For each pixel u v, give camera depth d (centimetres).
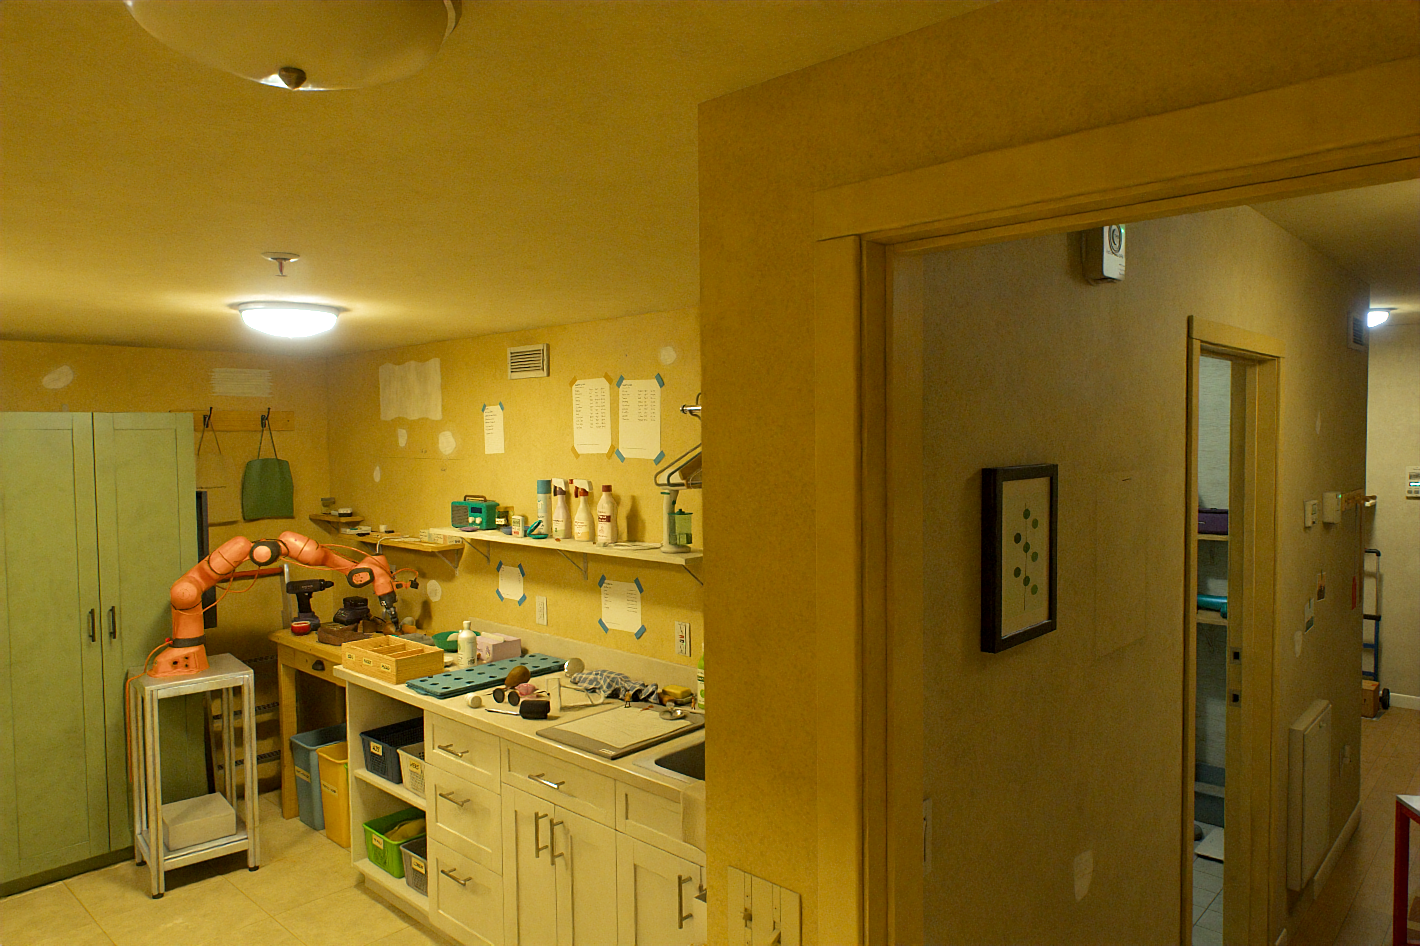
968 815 151.7
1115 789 200.3
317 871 390.5
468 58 104.0
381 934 340.8
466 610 415.8
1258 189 80.3
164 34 81.6
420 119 124.0
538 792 282.6
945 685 145.2
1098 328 187.5
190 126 125.8
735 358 116.6
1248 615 303.6
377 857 367.8
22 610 369.0
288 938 338.7
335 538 499.4
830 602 106.6
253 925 348.0
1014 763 163.7
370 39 81.8
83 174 148.2
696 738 275.2
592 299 293.6
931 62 96.7
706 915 135.1
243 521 469.6
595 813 264.6
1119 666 200.4
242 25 77.5
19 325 345.4
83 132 127.8
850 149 103.9
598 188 160.0
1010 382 159.3
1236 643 307.3
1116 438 196.1
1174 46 81.0
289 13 76.7
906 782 109.7
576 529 341.1
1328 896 361.0
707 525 121.0
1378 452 603.6
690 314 315.3
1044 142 87.7
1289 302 307.7
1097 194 85.9
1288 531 314.1
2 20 93.3
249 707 388.7
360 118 123.3
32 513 370.7
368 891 373.0
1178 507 227.4
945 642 144.9
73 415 379.3
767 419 113.5
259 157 140.1
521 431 382.7
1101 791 194.4
